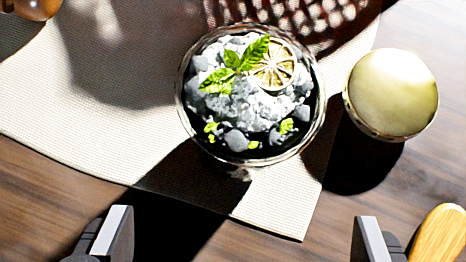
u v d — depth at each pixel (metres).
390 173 0.528
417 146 0.539
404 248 0.510
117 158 0.507
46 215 0.487
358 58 0.558
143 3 0.553
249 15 0.560
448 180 0.532
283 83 0.401
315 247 0.502
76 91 0.521
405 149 0.537
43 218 0.487
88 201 0.494
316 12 0.568
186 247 0.491
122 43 0.539
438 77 0.562
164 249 0.489
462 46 0.574
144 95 0.526
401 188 0.525
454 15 0.583
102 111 0.518
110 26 0.542
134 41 0.540
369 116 0.504
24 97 0.514
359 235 0.218
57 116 0.512
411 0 0.584
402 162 0.533
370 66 0.517
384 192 0.523
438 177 0.532
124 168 0.505
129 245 0.227
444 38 0.575
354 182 0.523
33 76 0.521
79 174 0.500
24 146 0.502
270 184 0.514
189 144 0.517
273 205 0.508
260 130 0.397
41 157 0.501
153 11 0.551
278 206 0.508
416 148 0.538
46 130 0.508
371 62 0.518
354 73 0.514
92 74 0.527
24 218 0.485
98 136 0.511
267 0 0.567
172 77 0.534
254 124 0.397
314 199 0.513
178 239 0.493
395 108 0.508
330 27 0.565
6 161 0.497
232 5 0.561
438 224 0.504
